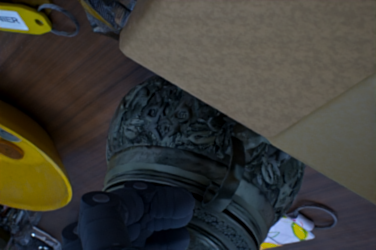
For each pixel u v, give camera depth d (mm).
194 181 291
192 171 292
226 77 110
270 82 107
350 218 433
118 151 319
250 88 110
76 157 495
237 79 109
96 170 502
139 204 226
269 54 101
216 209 274
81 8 341
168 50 109
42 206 517
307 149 119
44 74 409
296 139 118
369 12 88
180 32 104
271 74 105
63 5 344
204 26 101
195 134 296
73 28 358
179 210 234
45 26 356
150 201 231
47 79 413
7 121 421
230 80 110
